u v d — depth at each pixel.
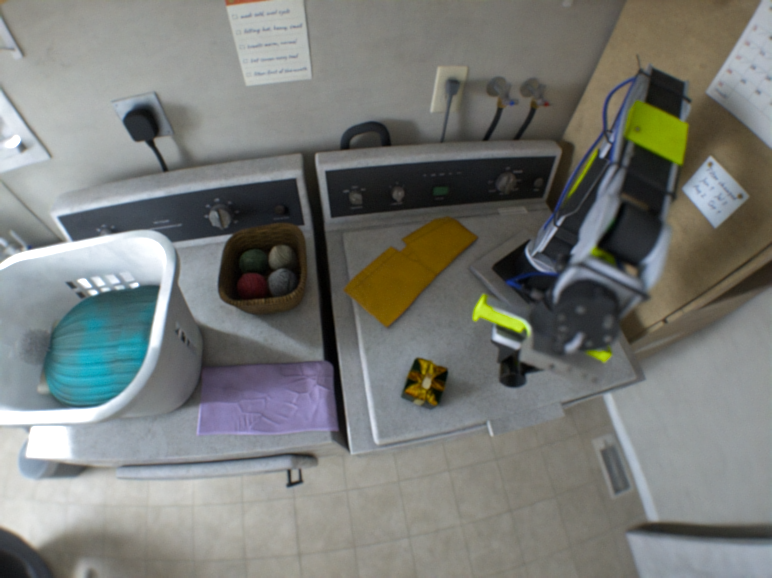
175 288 0.455
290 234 0.725
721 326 0.831
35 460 1.041
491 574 1.030
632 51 0.565
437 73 0.684
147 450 0.514
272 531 1.122
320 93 0.688
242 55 0.584
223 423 0.549
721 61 0.385
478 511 1.172
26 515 1.019
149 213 0.705
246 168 0.712
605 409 1.394
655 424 1.112
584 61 0.684
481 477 1.249
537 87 0.739
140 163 0.740
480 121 0.815
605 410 1.391
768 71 0.310
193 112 0.664
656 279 0.237
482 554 1.076
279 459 0.668
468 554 1.078
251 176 0.699
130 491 1.159
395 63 0.655
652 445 1.121
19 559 0.790
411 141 0.841
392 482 1.243
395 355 0.609
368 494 1.215
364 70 0.659
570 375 0.305
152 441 0.524
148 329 0.509
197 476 0.644
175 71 0.579
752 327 0.721
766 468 0.630
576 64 0.691
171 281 0.448
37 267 0.489
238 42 0.561
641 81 0.316
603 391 0.587
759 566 0.488
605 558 1.021
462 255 0.749
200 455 0.518
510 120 0.822
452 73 0.687
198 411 0.562
